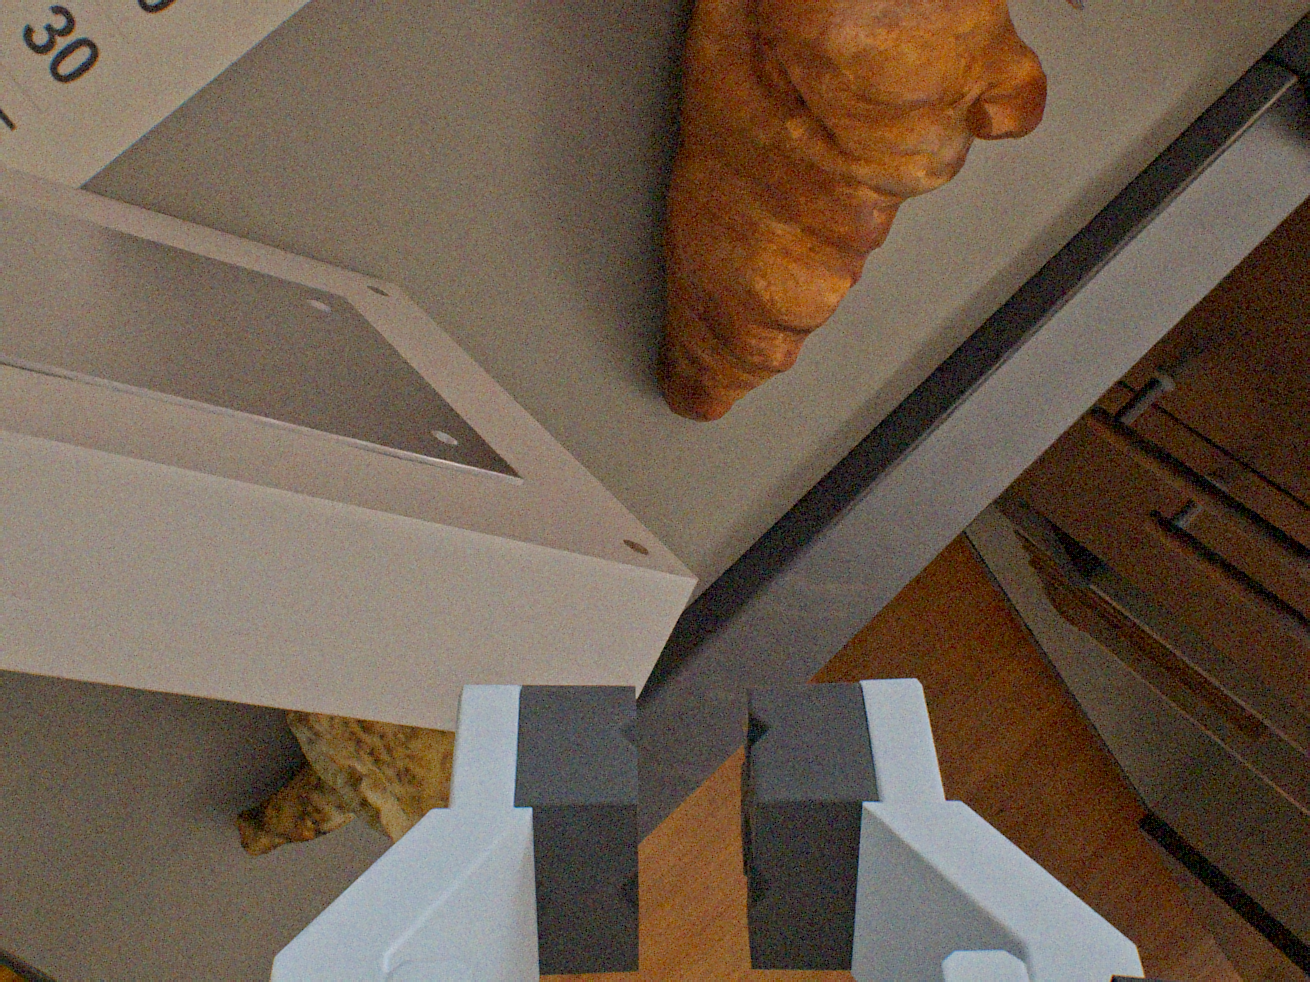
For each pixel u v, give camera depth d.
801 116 0.396
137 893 0.457
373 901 0.152
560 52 0.411
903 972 0.164
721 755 0.516
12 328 0.289
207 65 0.374
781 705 0.172
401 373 0.357
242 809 0.461
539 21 0.405
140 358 0.302
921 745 0.168
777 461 0.495
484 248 0.424
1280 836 1.983
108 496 0.271
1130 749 1.997
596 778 0.165
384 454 0.318
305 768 0.457
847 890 0.168
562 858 0.165
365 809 0.424
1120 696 1.947
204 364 0.313
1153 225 0.505
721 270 0.419
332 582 0.297
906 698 0.173
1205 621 1.191
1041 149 0.491
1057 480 1.224
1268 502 0.926
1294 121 0.513
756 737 0.172
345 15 0.384
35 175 0.367
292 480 0.290
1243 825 2.007
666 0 0.418
